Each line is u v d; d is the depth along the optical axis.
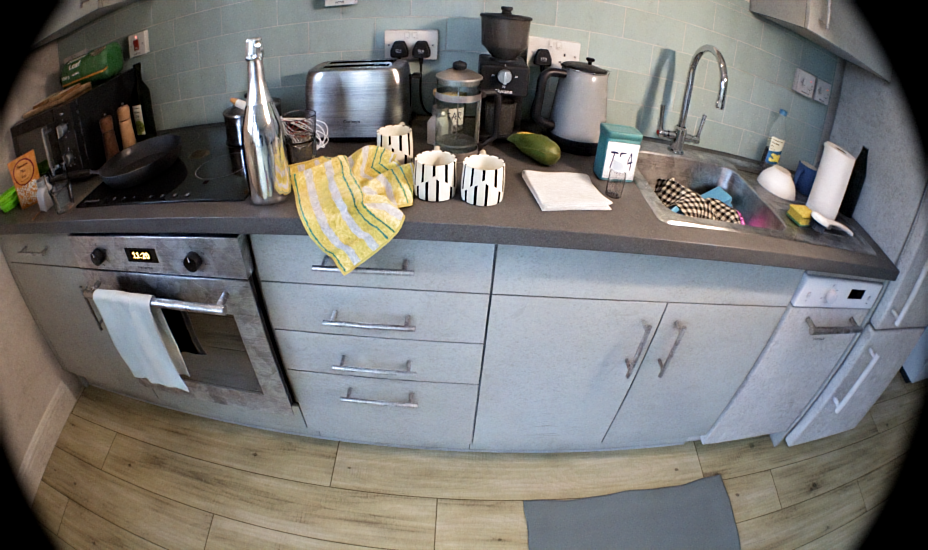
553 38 1.100
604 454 1.404
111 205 0.822
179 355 0.981
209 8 1.011
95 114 0.917
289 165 0.892
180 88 1.170
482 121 1.143
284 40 1.105
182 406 1.390
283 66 1.157
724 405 1.170
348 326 0.929
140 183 0.891
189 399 1.239
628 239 0.781
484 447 1.399
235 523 1.108
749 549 1.025
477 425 1.208
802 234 0.856
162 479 1.169
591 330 0.975
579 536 1.156
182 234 0.810
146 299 0.837
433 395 1.129
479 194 0.813
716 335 0.983
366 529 1.166
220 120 1.254
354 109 1.011
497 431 1.225
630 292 0.906
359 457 1.370
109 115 0.941
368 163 0.927
